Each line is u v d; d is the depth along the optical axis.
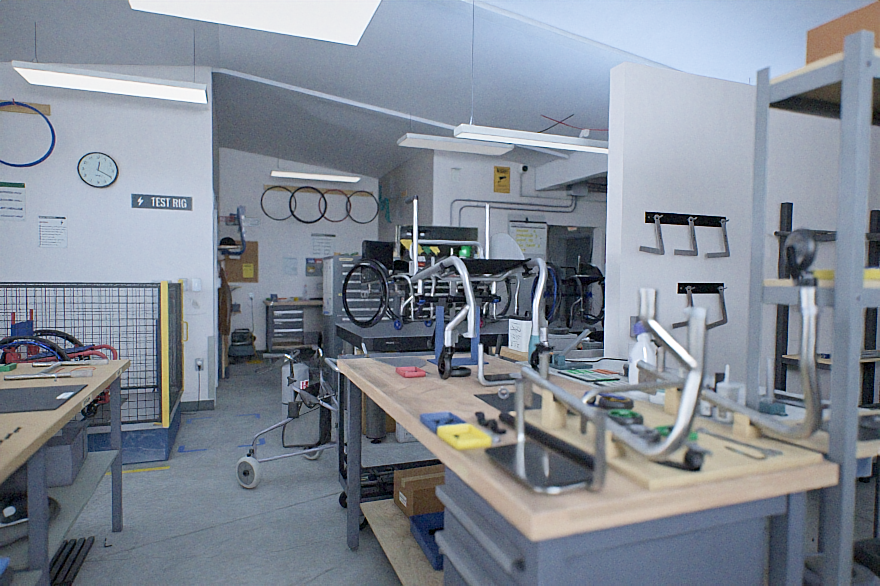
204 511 3.027
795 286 1.317
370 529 2.834
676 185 2.958
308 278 9.044
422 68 4.657
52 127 4.672
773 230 3.233
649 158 2.886
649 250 2.871
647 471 1.092
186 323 4.780
